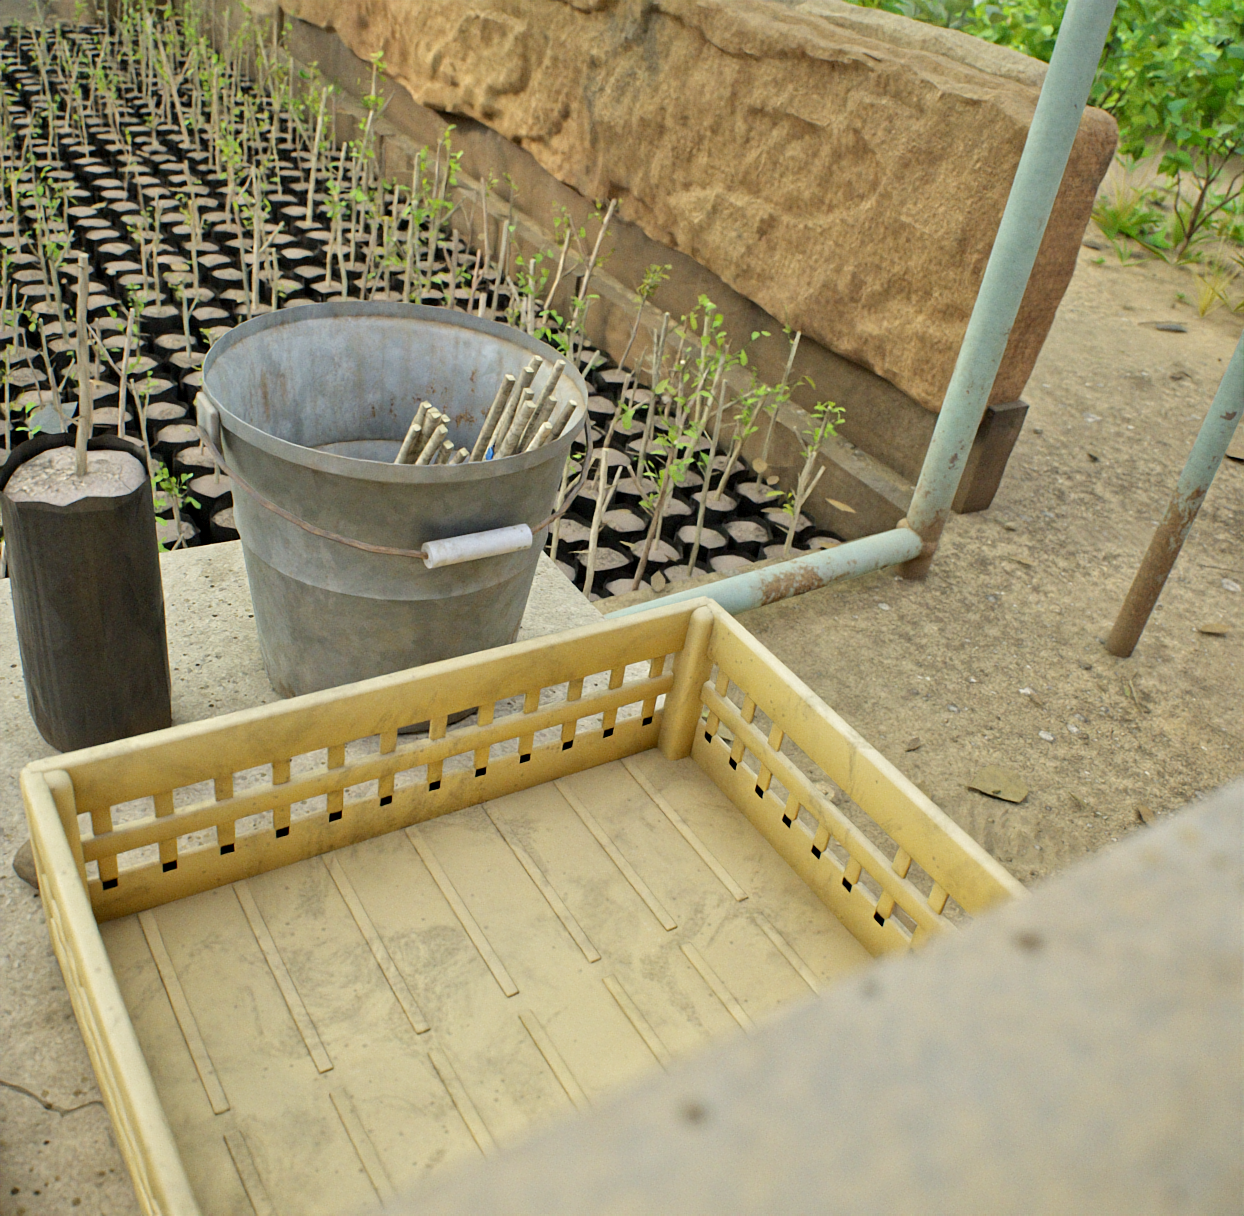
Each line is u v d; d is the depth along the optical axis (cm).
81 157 305.9
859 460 210.9
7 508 67.4
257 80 376.9
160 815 64.6
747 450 227.5
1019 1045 14.1
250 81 389.5
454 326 88.3
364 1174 56.9
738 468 213.6
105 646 71.9
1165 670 169.3
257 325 82.2
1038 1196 12.4
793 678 73.4
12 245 251.5
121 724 75.7
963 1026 14.3
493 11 281.9
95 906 65.6
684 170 236.6
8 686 82.1
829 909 75.0
